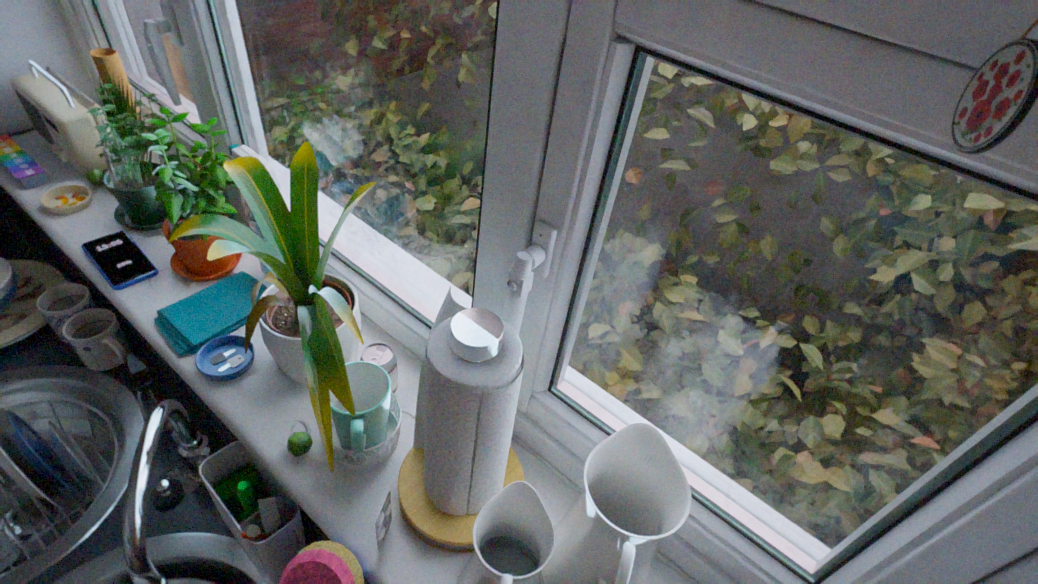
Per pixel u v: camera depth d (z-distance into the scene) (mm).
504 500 598
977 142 283
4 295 1105
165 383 1090
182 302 926
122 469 960
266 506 763
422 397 718
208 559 882
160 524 904
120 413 1035
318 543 645
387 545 703
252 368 871
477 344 527
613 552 572
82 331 1090
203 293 946
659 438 605
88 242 1016
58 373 1080
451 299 629
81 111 1099
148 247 1038
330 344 642
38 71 1120
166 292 963
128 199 1020
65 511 1058
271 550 788
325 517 720
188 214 907
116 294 949
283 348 787
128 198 1015
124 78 1119
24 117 1251
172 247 1045
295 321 829
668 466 592
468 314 553
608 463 614
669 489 591
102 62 1079
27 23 1177
